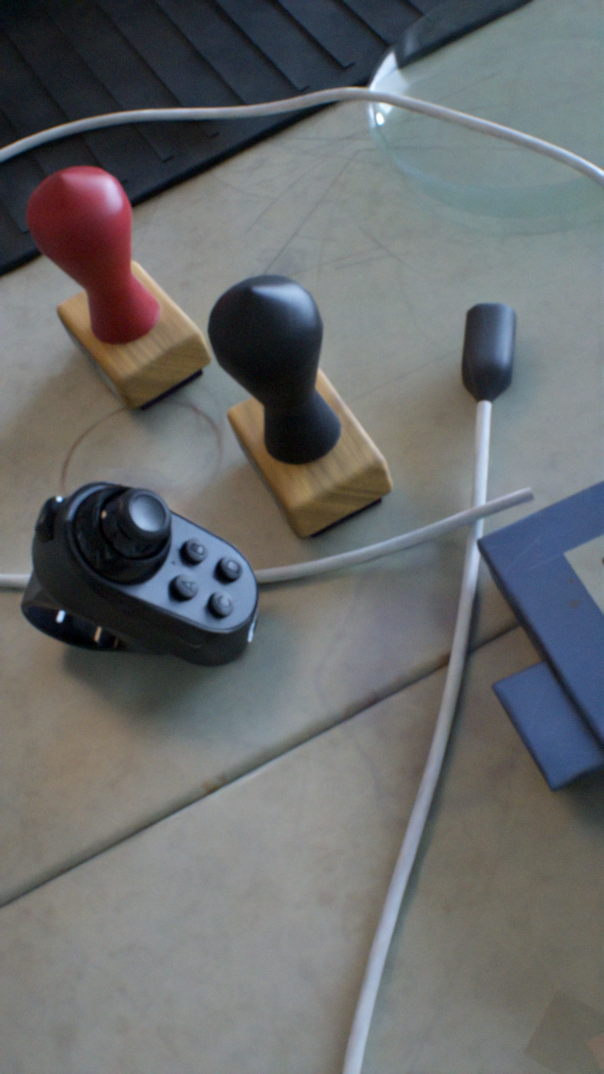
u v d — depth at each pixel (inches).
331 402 16.92
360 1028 13.25
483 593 15.84
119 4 23.50
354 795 14.80
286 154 20.74
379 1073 13.17
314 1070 13.31
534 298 18.15
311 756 15.16
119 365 18.00
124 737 15.77
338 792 14.85
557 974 13.34
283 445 16.36
